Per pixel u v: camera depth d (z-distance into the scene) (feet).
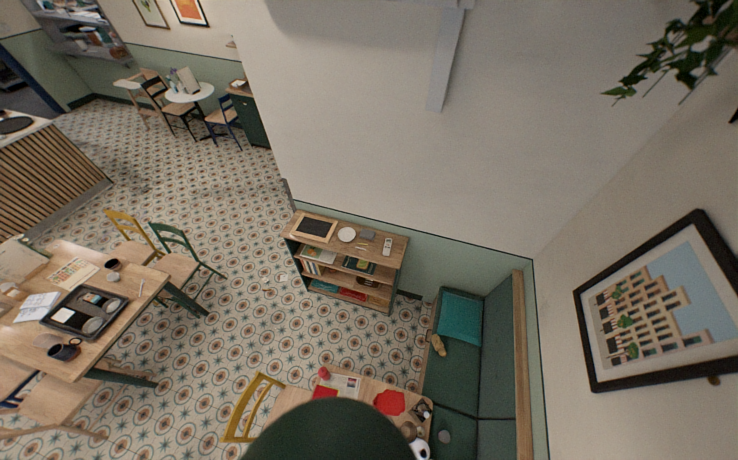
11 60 12.900
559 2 2.567
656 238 2.706
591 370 3.110
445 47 2.948
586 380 3.234
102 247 9.554
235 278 8.952
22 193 9.119
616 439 2.650
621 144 3.364
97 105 15.827
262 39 3.682
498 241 5.417
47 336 5.186
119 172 12.132
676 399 2.213
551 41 2.803
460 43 3.050
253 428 6.437
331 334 7.896
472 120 3.686
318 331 7.940
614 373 2.839
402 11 2.981
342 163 5.032
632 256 2.944
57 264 6.347
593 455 2.865
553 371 3.904
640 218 3.057
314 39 3.482
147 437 6.266
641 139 3.256
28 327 5.420
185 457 6.066
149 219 10.443
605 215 3.658
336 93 3.974
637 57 2.703
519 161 3.947
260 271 9.151
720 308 2.051
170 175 12.114
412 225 5.837
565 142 3.546
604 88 2.977
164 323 7.939
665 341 2.398
